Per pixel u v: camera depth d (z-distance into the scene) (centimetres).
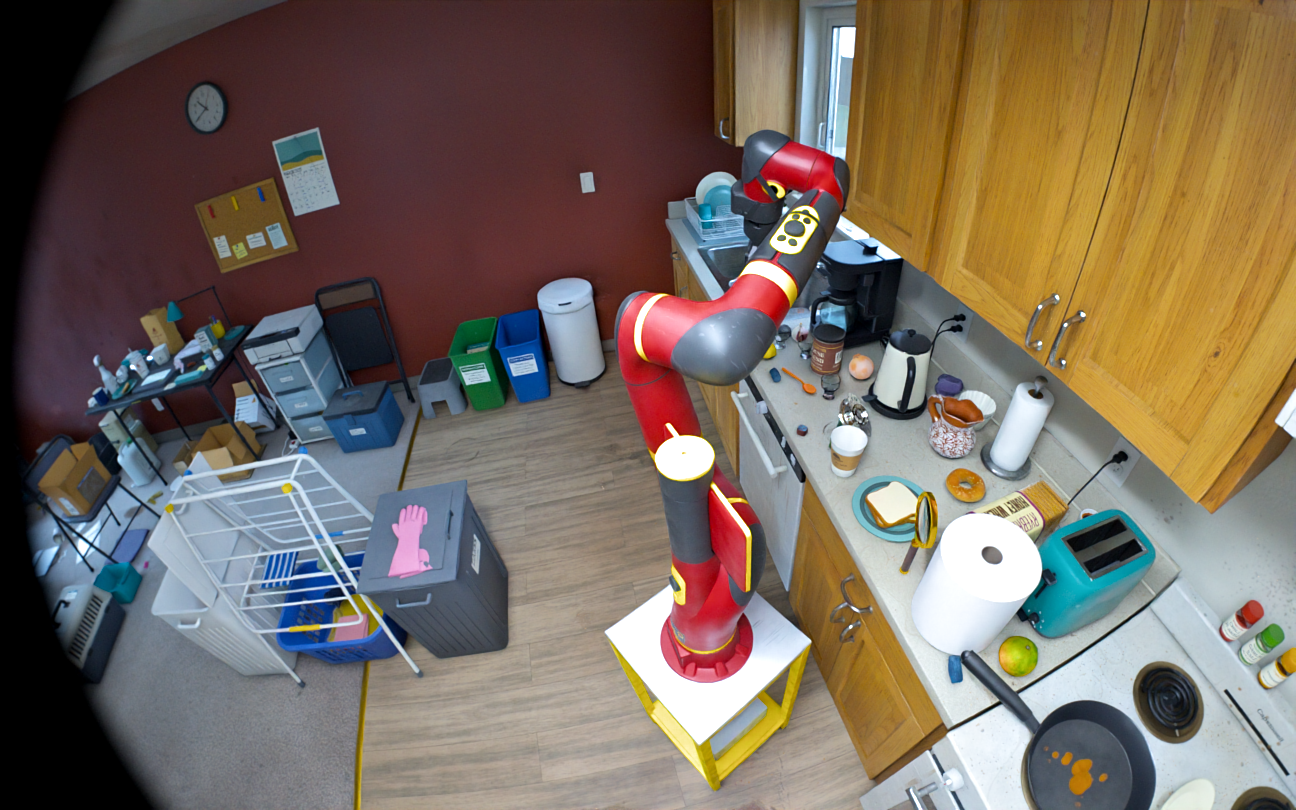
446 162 230.9
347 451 244.7
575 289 272.8
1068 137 66.2
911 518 109.5
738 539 64.4
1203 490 53.8
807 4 192.5
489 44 204.9
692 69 245.6
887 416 141.0
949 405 127.0
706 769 104.0
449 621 145.0
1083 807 56.4
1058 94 65.2
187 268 195.2
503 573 185.2
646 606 109.7
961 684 79.6
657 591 191.4
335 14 165.9
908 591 96.7
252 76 162.8
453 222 250.5
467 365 258.9
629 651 100.4
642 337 68.2
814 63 211.7
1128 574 75.5
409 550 136.5
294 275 228.7
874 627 106.7
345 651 142.3
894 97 106.4
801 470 138.7
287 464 234.1
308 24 162.5
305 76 176.1
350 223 227.7
